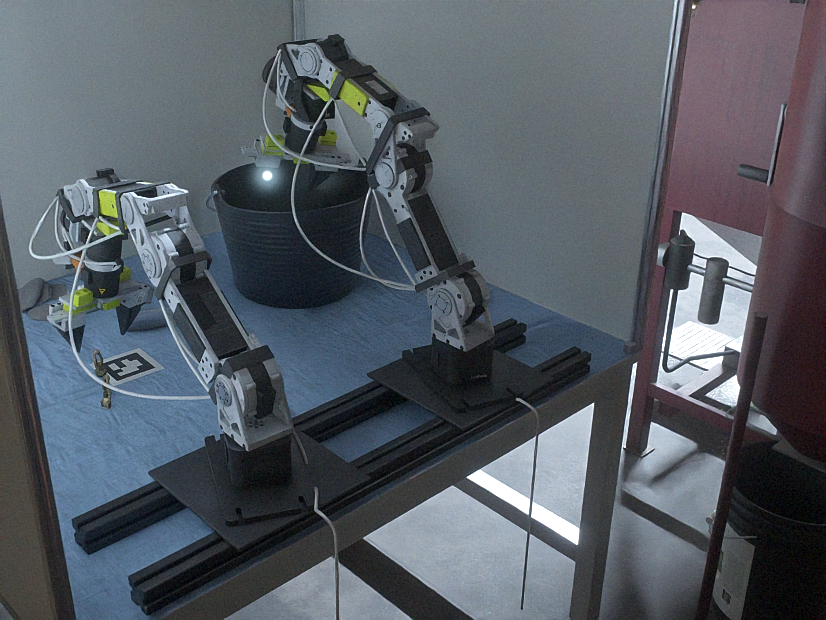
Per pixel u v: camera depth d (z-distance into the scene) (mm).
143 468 1485
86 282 1610
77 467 1485
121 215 1413
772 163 1873
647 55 1660
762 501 2243
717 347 3002
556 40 1789
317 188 2147
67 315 1602
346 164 2349
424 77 2067
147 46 2066
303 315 1958
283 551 1326
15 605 1200
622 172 1769
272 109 2347
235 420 1318
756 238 2411
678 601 2236
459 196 2097
